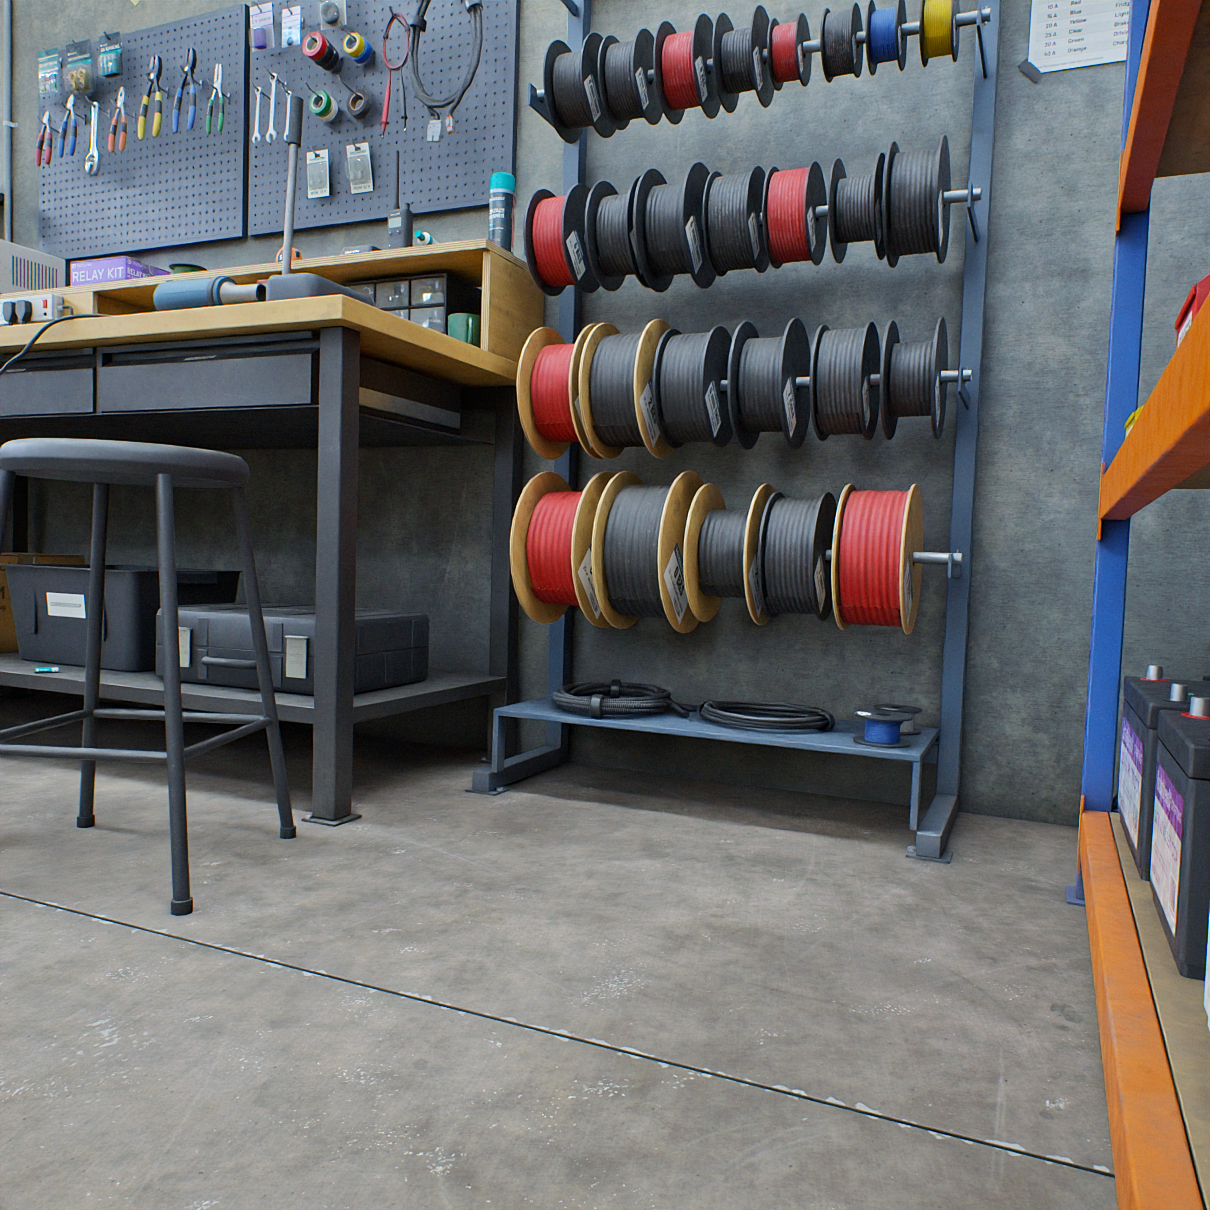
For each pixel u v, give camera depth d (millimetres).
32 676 2029
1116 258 1394
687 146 2132
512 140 2279
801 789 2084
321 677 1718
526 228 1947
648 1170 779
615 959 1185
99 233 2831
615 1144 812
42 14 2923
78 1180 744
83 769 1634
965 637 1886
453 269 2198
